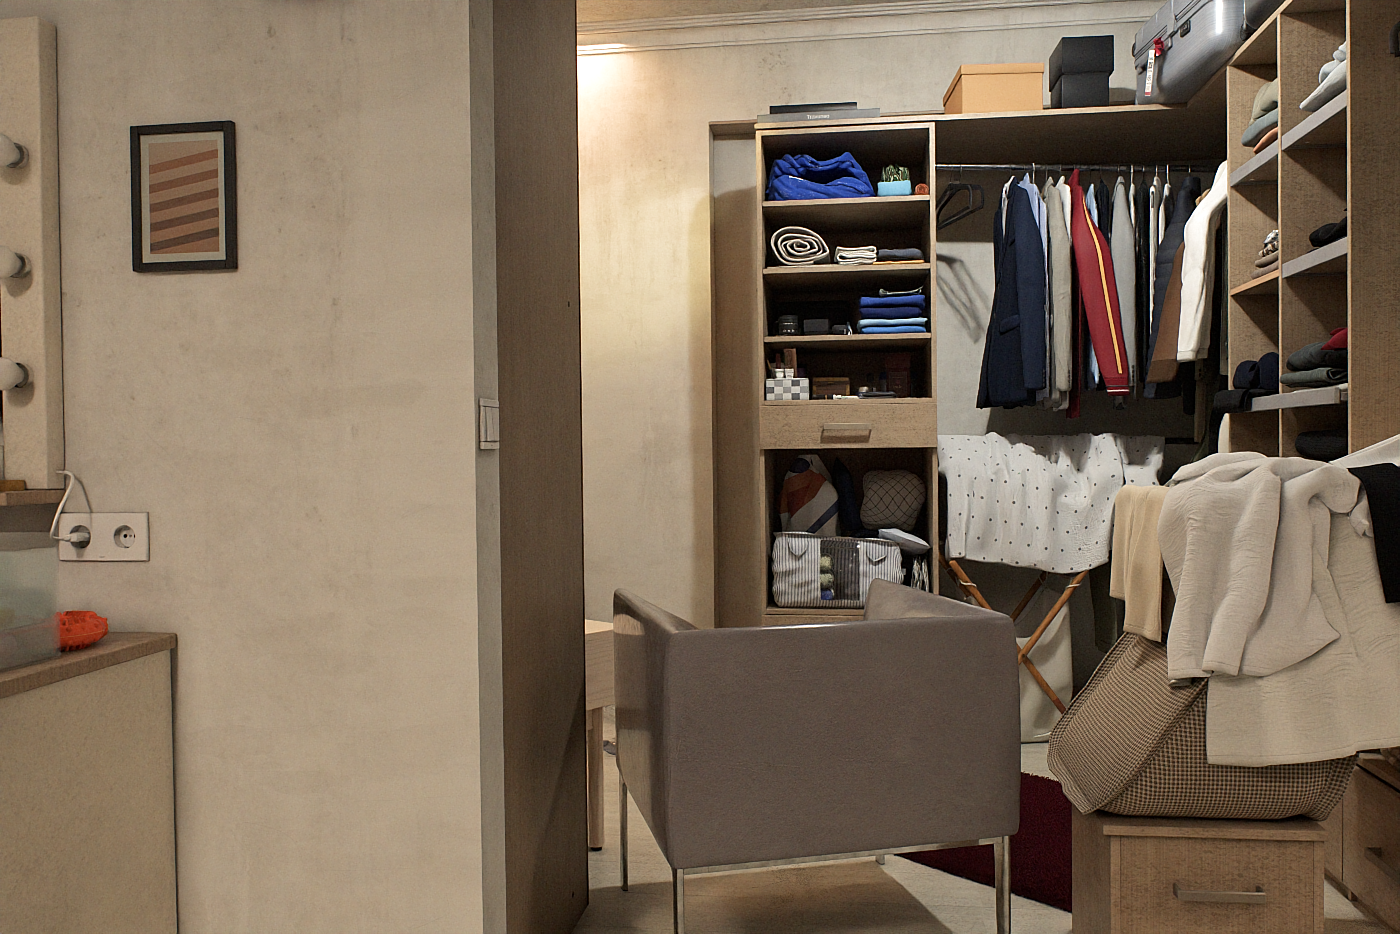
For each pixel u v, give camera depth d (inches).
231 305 72.12
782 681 80.53
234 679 72.59
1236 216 131.00
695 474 179.26
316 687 71.84
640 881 107.11
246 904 72.79
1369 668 75.27
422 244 70.32
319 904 72.10
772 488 170.07
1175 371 142.01
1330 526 77.36
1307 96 114.71
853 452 175.35
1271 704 74.92
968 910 99.46
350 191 70.89
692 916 98.93
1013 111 150.22
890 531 157.14
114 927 67.01
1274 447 130.93
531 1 86.38
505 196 79.51
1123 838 79.60
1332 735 73.45
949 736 83.42
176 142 72.12
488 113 73.26
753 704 79.99
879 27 173.20
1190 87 140.87
